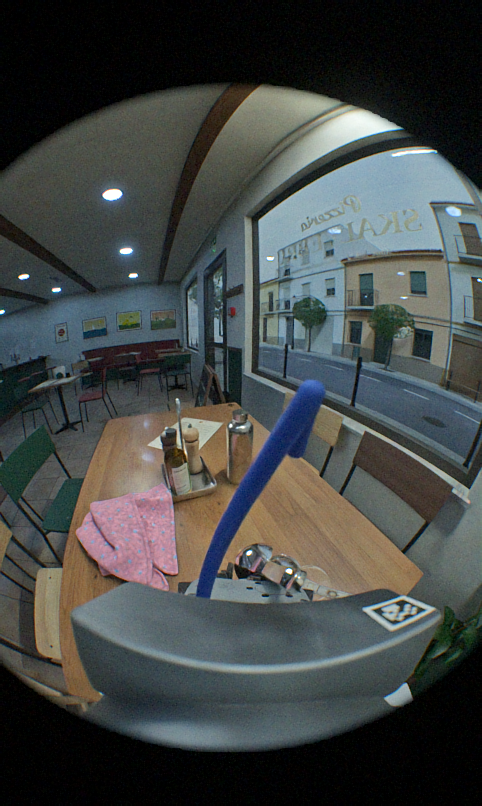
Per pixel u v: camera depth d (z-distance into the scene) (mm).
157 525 438
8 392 2865
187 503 520
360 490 905
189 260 3630
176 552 379
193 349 4834
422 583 453
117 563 283
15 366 2943
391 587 241
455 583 282
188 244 2823
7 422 2715
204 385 1670
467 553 292
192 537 420
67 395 4251
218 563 58
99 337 5200
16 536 824
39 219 808
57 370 2375
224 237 1928
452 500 429
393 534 687
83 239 1757
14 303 2954
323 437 1040
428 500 474
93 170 523
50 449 857
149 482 591
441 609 275
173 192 1258
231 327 2218
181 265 3982
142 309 5368
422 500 499
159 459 707
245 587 132
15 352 4091
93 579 279
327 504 500
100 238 1917
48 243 1410
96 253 2385
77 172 445
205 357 3488
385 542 351
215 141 523
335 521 442
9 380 2896
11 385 2982
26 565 663
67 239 1562
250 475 51
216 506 513
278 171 766
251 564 199
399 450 632
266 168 842
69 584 248
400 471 618
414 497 537
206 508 506
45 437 834
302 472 637
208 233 2369
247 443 539
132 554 316
